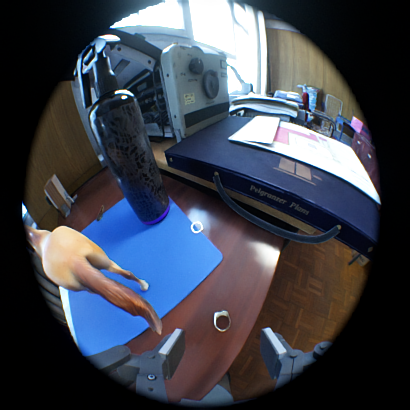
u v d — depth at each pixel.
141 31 0.353
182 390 0.059
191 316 0.123
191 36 0.618
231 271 0.154
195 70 0.259
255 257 0.162
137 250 0.185
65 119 0.274
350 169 0.157
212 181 0.231
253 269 0.151
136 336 0.103
